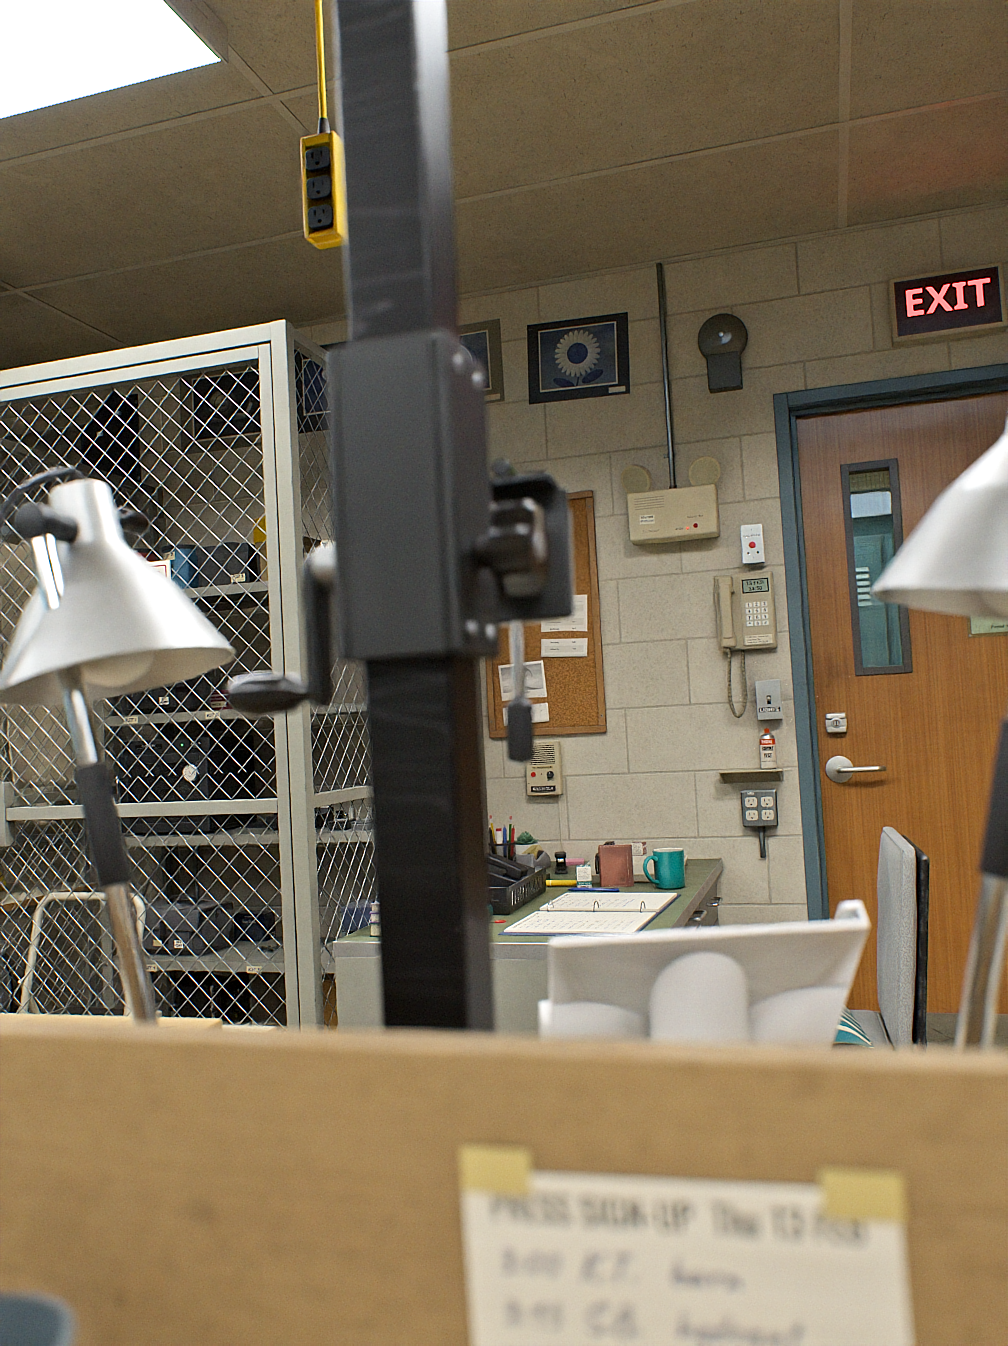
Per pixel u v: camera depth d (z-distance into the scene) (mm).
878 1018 2554
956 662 3184
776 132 2660
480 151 2676
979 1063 327
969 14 2236
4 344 3777
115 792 3538
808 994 688
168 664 848
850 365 3226
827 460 3309
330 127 2534
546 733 3440
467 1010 495
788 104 2538
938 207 3110
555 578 686
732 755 3288
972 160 2847
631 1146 353
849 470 3285
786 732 3244
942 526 583
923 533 596
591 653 3413
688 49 2308
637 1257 351
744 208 3055
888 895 2374
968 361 3131
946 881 3172
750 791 3227
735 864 3275
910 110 2583
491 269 3376
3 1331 375
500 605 695
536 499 696
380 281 518
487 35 2225
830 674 3286
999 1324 320
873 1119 332
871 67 2407
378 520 504
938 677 3197
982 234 3131
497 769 3502
